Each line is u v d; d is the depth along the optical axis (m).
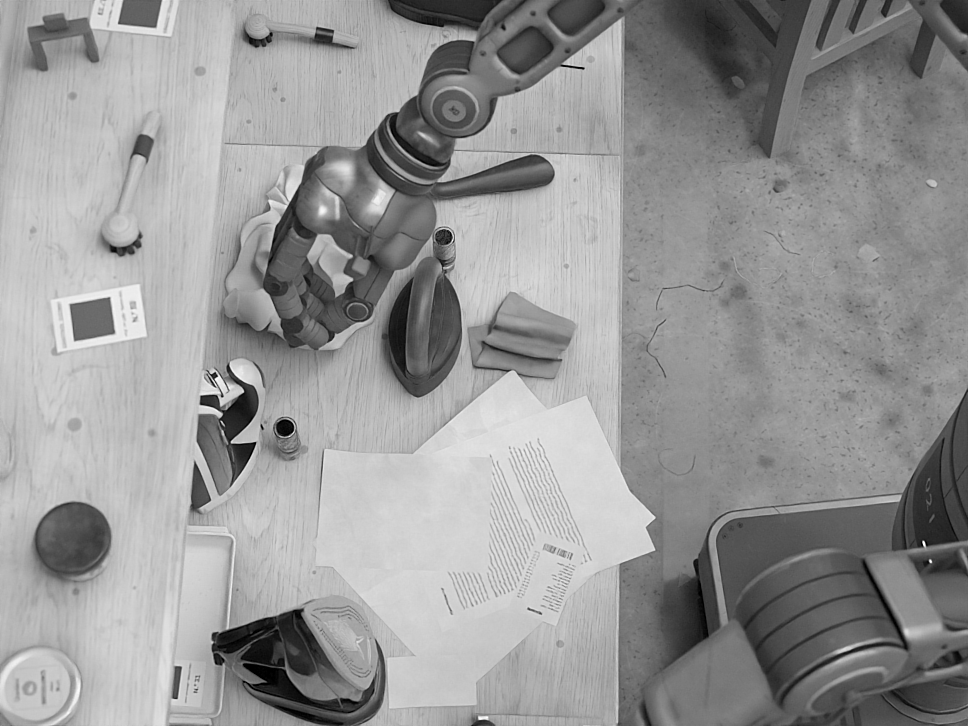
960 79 3.545
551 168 2.469
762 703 1.501
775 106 3.350
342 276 2.410
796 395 3.322
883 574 1.516
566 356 2.376
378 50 2.539
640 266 3.415
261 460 2.332
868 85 3.543
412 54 2.536
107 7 1.900
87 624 1.673
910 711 2.828
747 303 3.386
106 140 1.847
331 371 2.373
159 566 1.692
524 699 2.221
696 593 3.196
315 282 2.099
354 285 2.047
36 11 1.901
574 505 2.304
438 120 1.864
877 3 3.192
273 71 2.529
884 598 1.502
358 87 2.519
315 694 2.119
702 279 3.404
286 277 1.994
